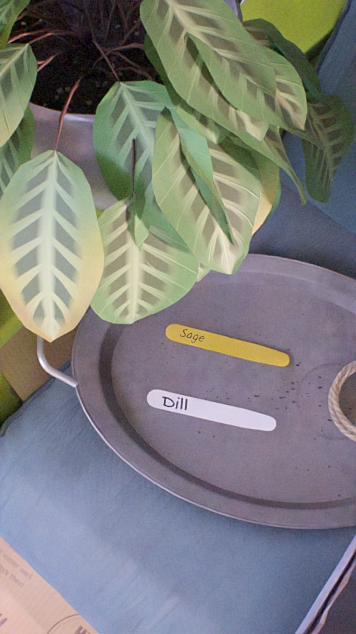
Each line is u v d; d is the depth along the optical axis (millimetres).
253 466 612
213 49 405
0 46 417
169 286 488
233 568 577
